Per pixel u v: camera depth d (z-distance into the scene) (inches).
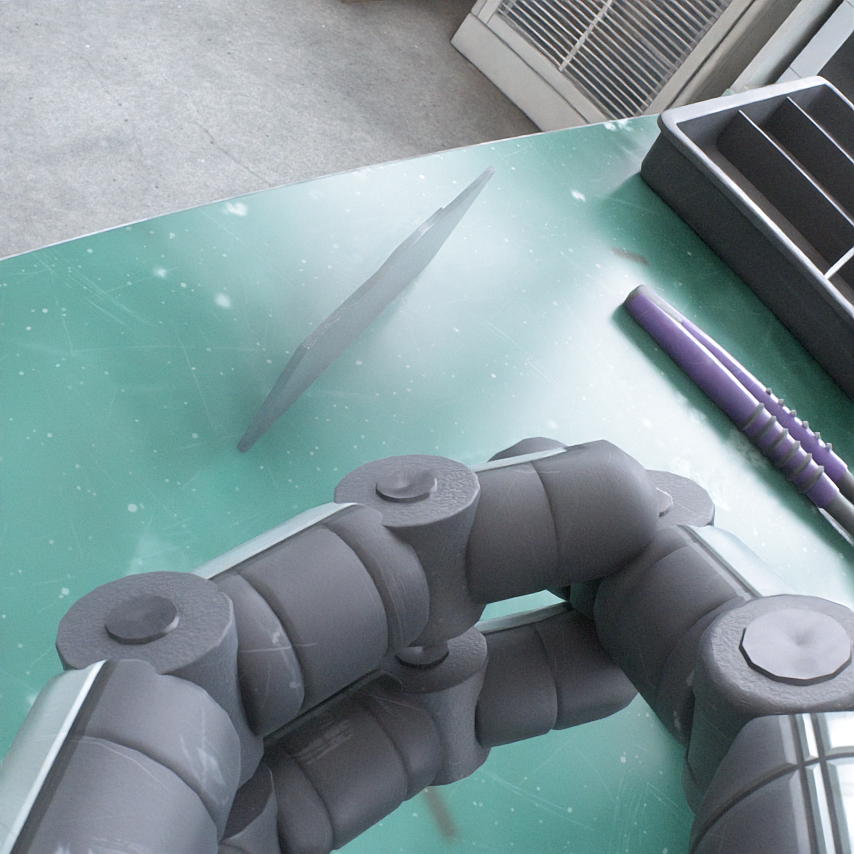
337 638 3.97
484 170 13.38
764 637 3.88
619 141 16.06
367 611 4.06
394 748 4.51
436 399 10.24
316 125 67.25
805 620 3.94
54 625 6.92
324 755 4.34
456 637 4.99
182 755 3.19
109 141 56.59
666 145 14.95
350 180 11.81
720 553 4.53
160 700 3.31
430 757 4.62
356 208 11.53
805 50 60.61
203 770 3.24
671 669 4.17
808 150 19.63
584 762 8.39
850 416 14.41
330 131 67.58
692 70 71.83
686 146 14.57
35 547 7.21
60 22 61.45
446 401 10.29
